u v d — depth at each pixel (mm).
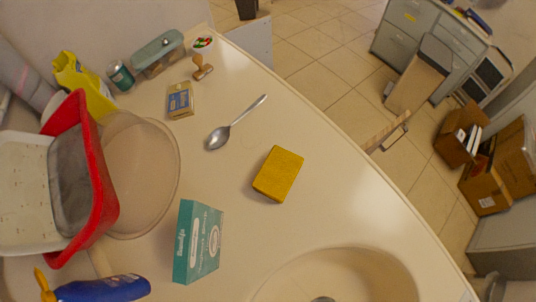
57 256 178
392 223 355
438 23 986
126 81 493
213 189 406
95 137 307
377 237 348
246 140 443
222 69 534
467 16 735
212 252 309
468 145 1024
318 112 458
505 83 807
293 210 382
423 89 1071
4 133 154
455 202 1134
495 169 805
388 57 1580
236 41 739
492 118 939
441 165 1261
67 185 257
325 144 429
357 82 1593
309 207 382
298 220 374
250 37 762
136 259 351
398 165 1292
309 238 359
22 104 263
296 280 462
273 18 2038
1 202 113
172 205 396
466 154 1028
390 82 1526
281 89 492
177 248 222
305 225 369
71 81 335
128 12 396
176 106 447
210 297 322
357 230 357
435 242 325
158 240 368
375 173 398
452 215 1100
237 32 702
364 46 1794
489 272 712
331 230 362
